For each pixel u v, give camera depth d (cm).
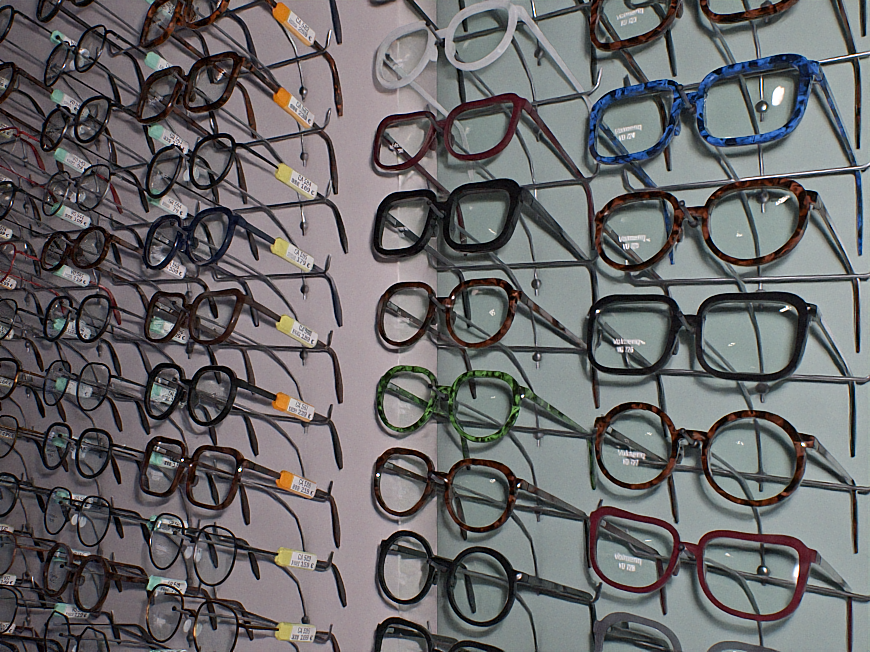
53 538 111.8
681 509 62.3
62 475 110.2
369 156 74.5
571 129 67.8
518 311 71.2
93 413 105.1
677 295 62.3
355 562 76.2
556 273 68.8
